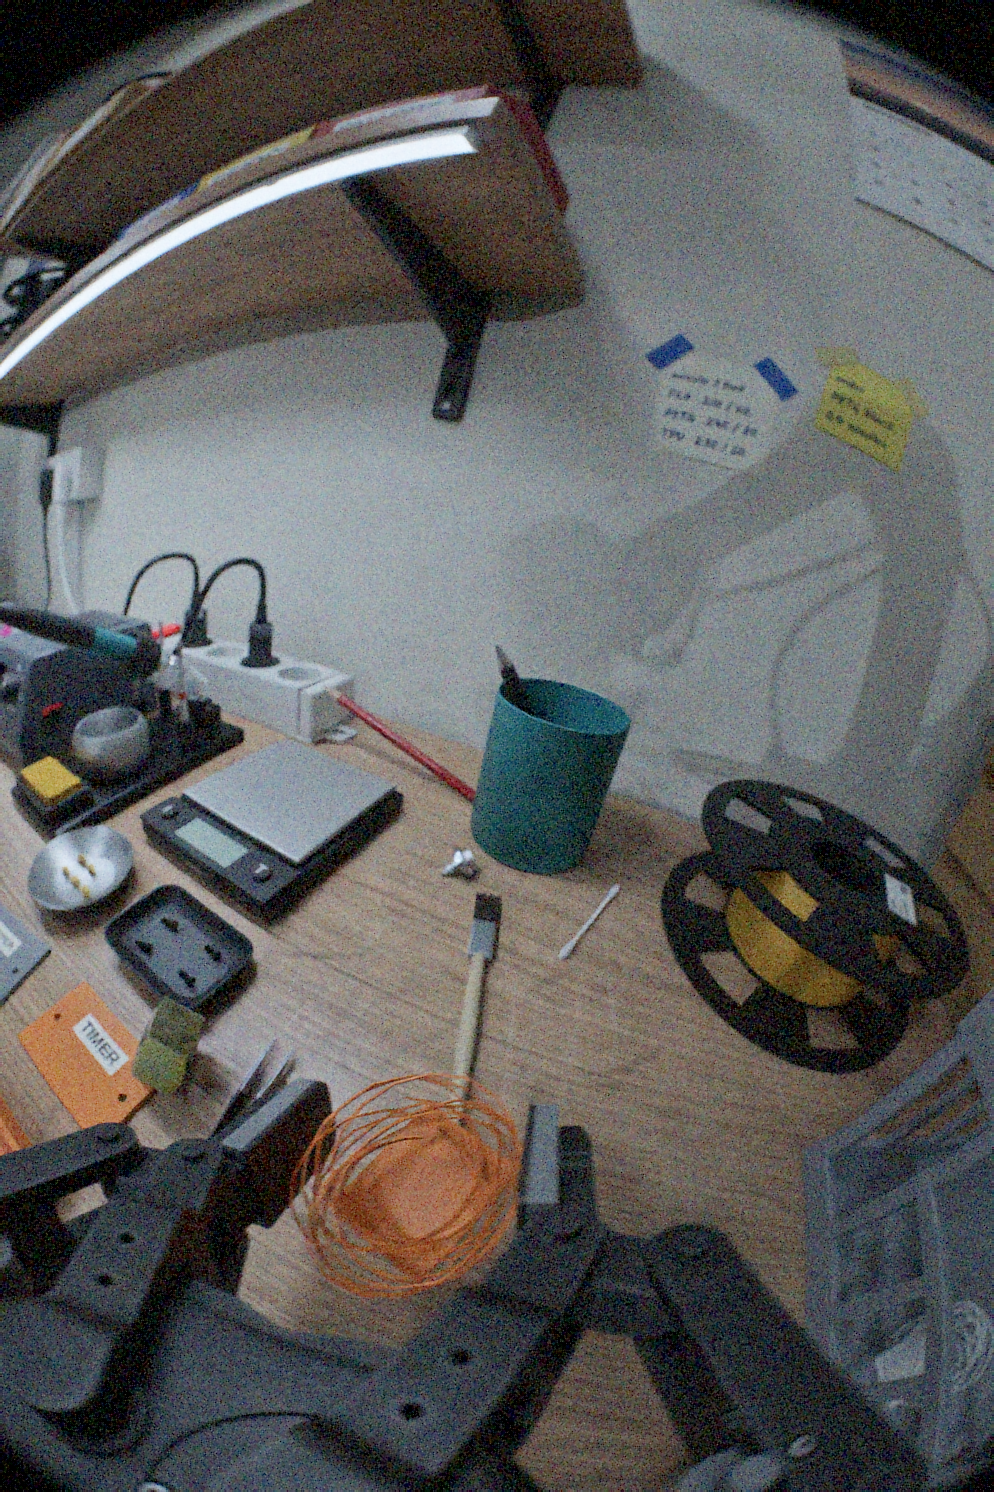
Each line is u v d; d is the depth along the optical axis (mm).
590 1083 175
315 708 351
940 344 159
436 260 191
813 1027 213
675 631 347
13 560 592
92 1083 111
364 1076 158
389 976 203
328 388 328
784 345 218
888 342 181
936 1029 212
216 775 267
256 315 276
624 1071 182
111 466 427
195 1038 124
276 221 131
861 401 217
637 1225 121
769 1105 170
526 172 101
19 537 557
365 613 419
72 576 537
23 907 158
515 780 263
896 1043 199
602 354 265
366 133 67
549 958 233
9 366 181
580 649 377
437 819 316
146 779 257
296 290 236
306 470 371
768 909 192
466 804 339
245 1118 81
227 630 477
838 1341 58
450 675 421
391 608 410
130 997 150
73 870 187
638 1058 189
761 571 306
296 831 243
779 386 236
